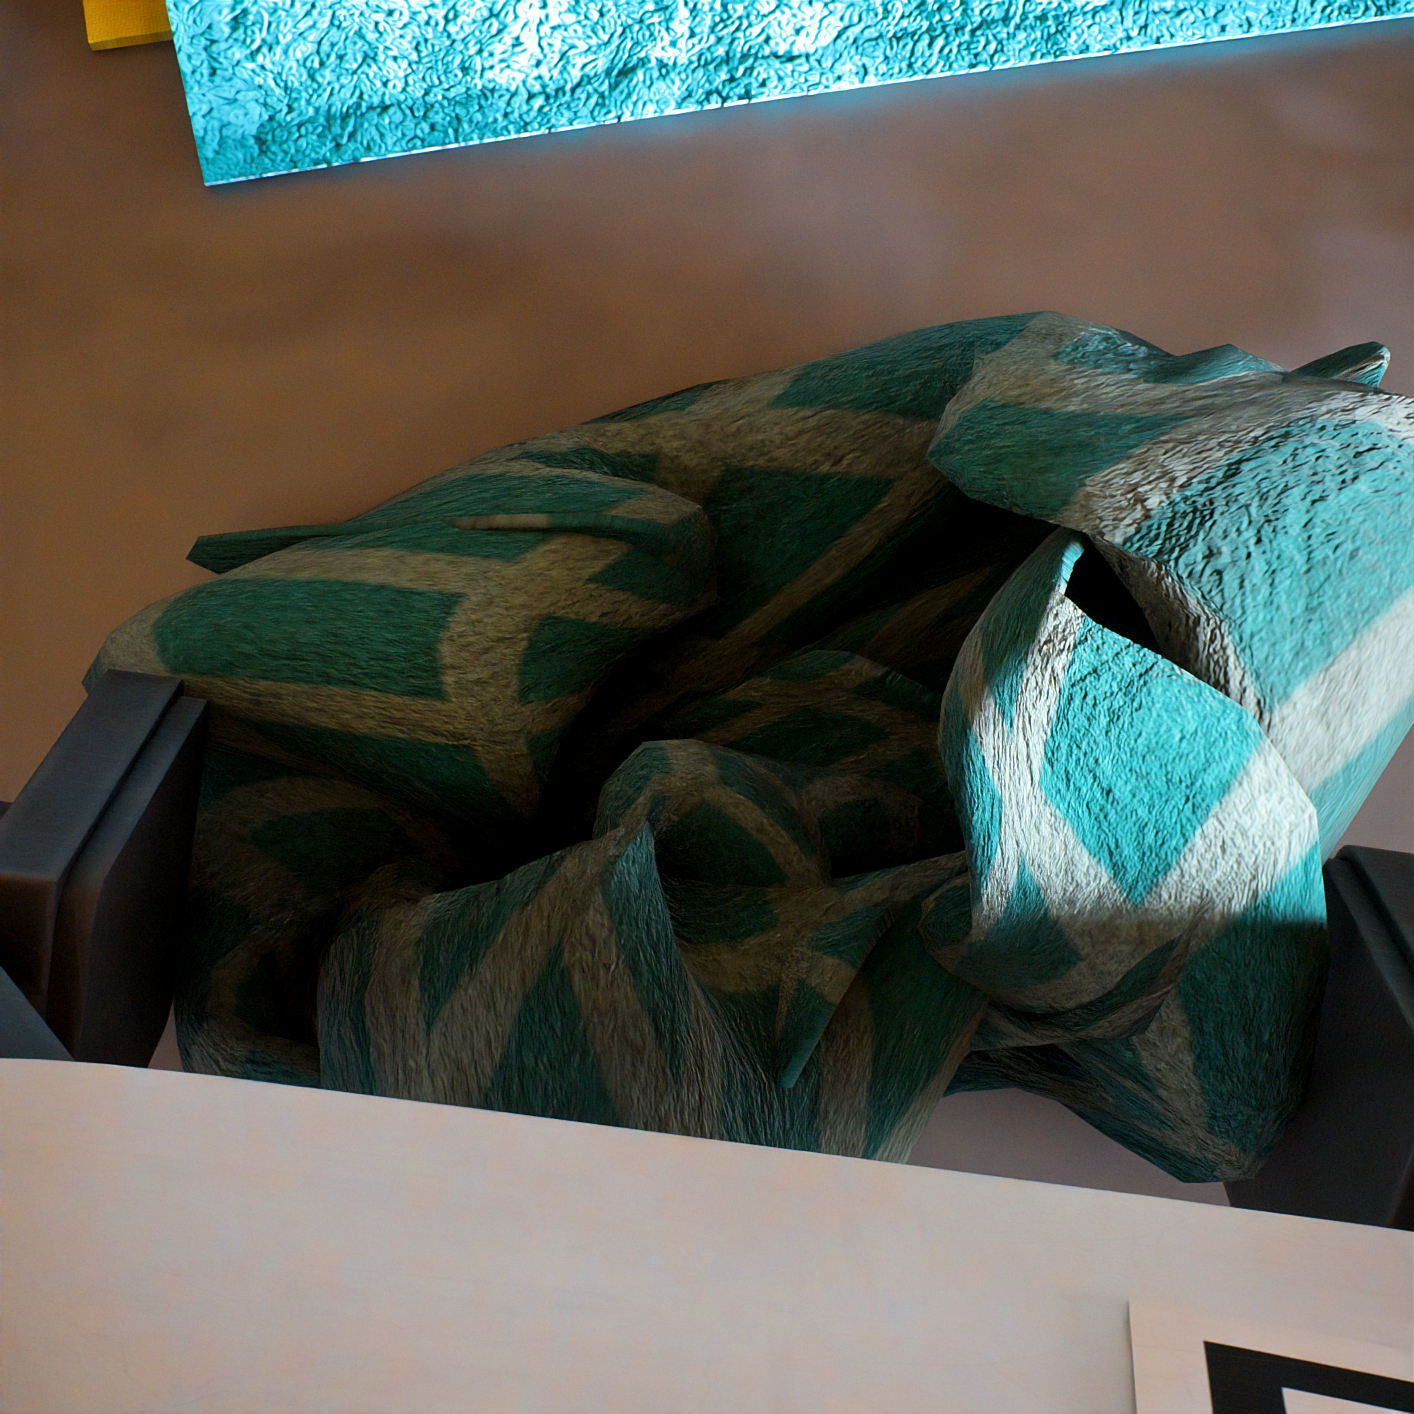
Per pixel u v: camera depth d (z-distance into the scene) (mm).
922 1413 99
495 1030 170
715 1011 172
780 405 199
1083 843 168
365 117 207
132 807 163
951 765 163
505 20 207
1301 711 170
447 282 208
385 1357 97
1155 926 173
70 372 205
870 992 176
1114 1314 110
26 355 205
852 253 211
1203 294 212
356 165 209
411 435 206
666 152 211
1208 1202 201
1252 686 168
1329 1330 112
